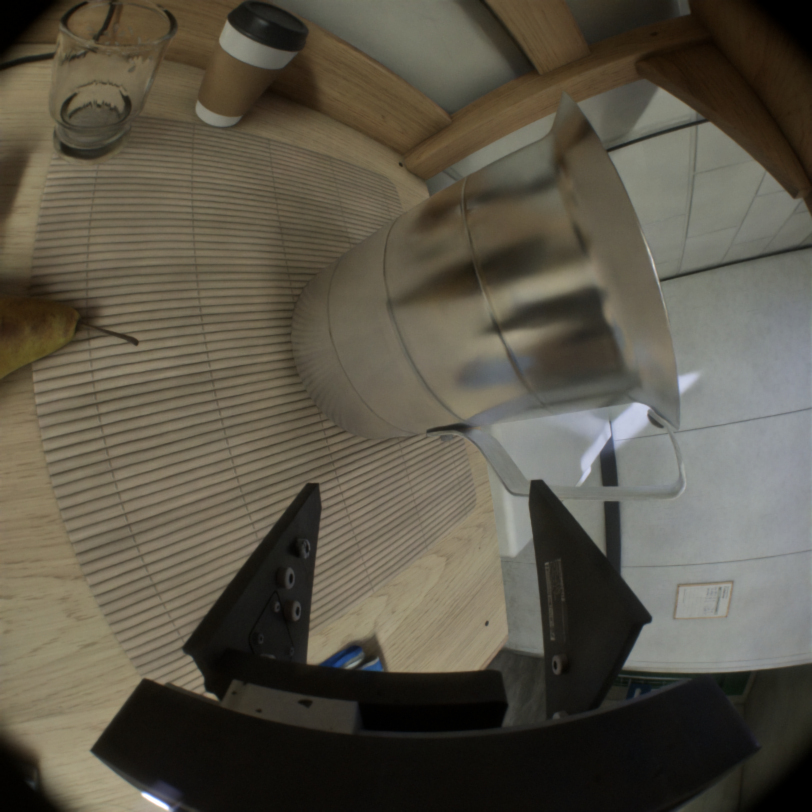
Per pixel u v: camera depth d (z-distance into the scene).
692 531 1.195
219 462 0.183
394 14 0.190
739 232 0.691
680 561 1.227
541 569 0.098
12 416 0.094
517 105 0.280
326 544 0.229
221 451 0.186
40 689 0.063
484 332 0.141
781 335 0.855
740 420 1.034
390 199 0.352
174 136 0.166
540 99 0.267
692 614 1.141
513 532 0.534
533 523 0.110
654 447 1.331
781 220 0.547
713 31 0.098
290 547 0.088
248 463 0.198
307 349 0.217
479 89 0.311
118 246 0.143
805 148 0.091
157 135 0.156
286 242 0.241
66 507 0.110
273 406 0.217
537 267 0.116
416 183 0.407
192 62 0.164
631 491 0.149
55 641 0.083
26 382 0.102
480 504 0.390
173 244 0.172
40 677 0.067
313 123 0.279
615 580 0.058
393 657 0.253
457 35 0.223
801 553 0.763
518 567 1.866
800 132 0.085
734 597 0.997
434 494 0.326
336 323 0.194
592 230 0.097
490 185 0.127
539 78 0.251
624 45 0.175
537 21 0.171
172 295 0.171
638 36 0.160
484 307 0.135
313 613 0.208
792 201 0.429
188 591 0.151
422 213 0.158
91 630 0.102
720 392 1.095
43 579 0.091
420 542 0.301
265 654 0.061
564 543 0.082
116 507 0.132
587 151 0.084
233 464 0.190
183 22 0.117
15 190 0.083
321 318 0.204
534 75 0.254
